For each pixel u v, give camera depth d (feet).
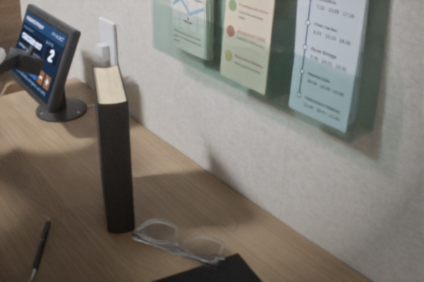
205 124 3.166
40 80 3.661
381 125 2.089
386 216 2.131
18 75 3.977
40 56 3.748
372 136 2.138
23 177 3.160
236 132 2.926
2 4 17.229
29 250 2.519
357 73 2.083
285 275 2.314
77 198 2.957
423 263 1.990
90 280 2.323
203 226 2.698
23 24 4.106
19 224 2.718
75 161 3.342
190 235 2.631
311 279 2.275
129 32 3.737
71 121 3.873
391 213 2.105
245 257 2.452
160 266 2.413
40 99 3.613
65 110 3.990
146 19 3.509
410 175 1.999
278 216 2.745
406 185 2.022
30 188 3.048
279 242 2.544
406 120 1.980
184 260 2.450
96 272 2.376
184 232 2.655
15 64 3.164
